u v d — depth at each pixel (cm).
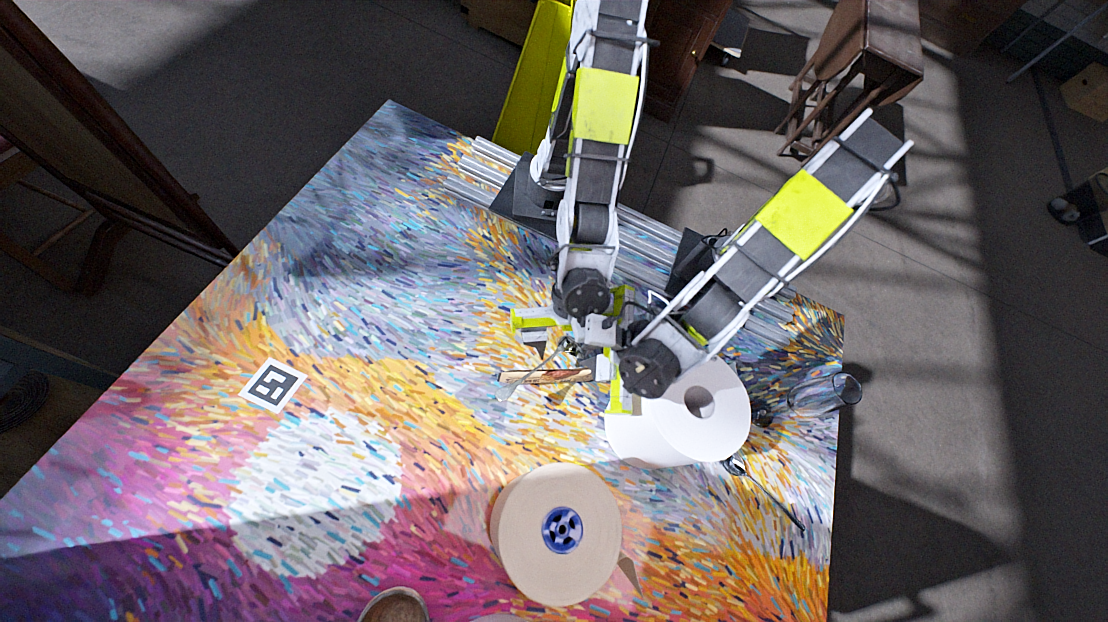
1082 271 281.2
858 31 200.3
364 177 84.7
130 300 143.5
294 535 58.5
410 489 64.1
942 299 237.9
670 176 228.4
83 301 140.1
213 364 64.9
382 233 80.5
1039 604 174.4
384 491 63.2
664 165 230.9
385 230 80.9
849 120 224.9
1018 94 371.2
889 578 164.3
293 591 56.1
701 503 73.3
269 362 66.8
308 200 79.8
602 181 52.5
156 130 171.1
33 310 135.9
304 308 71.5
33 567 51.4
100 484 56.1
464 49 232.4
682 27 201.9
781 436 82.2
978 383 217.7
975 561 175.7
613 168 52.1
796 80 279.5
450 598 59.7
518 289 82.3
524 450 70.2
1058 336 247.8
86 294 139.3
